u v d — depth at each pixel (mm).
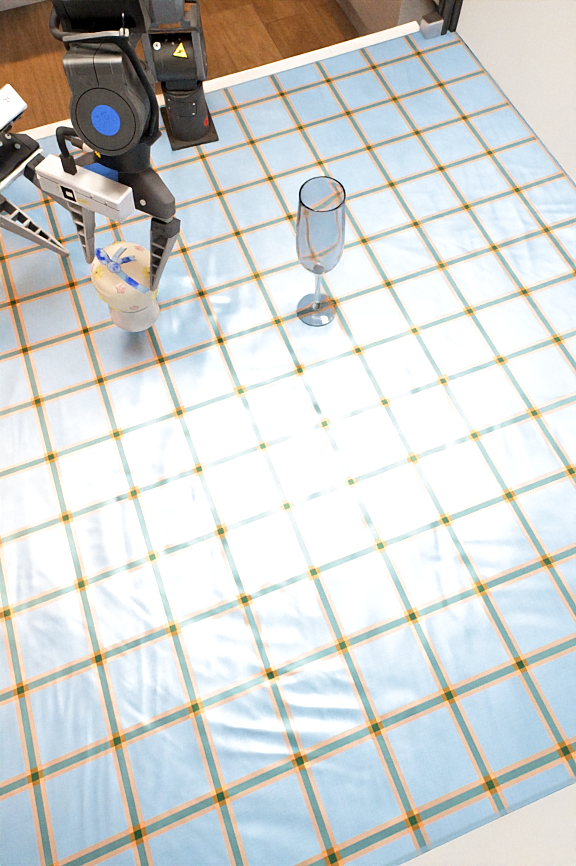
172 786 620
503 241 900
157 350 837
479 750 627
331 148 988
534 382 801
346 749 630
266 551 717
